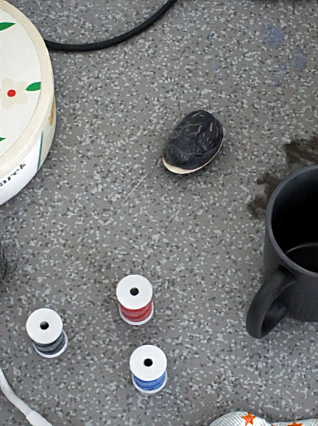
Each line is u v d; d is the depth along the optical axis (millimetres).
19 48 904
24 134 872
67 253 902
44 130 901
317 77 965
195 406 851
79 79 967
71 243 906
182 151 902
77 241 906
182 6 996
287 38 981
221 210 916
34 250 904
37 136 881
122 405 852
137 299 842
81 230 910
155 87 962
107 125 948
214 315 880
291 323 877
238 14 992
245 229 909
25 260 900
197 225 911
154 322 878
